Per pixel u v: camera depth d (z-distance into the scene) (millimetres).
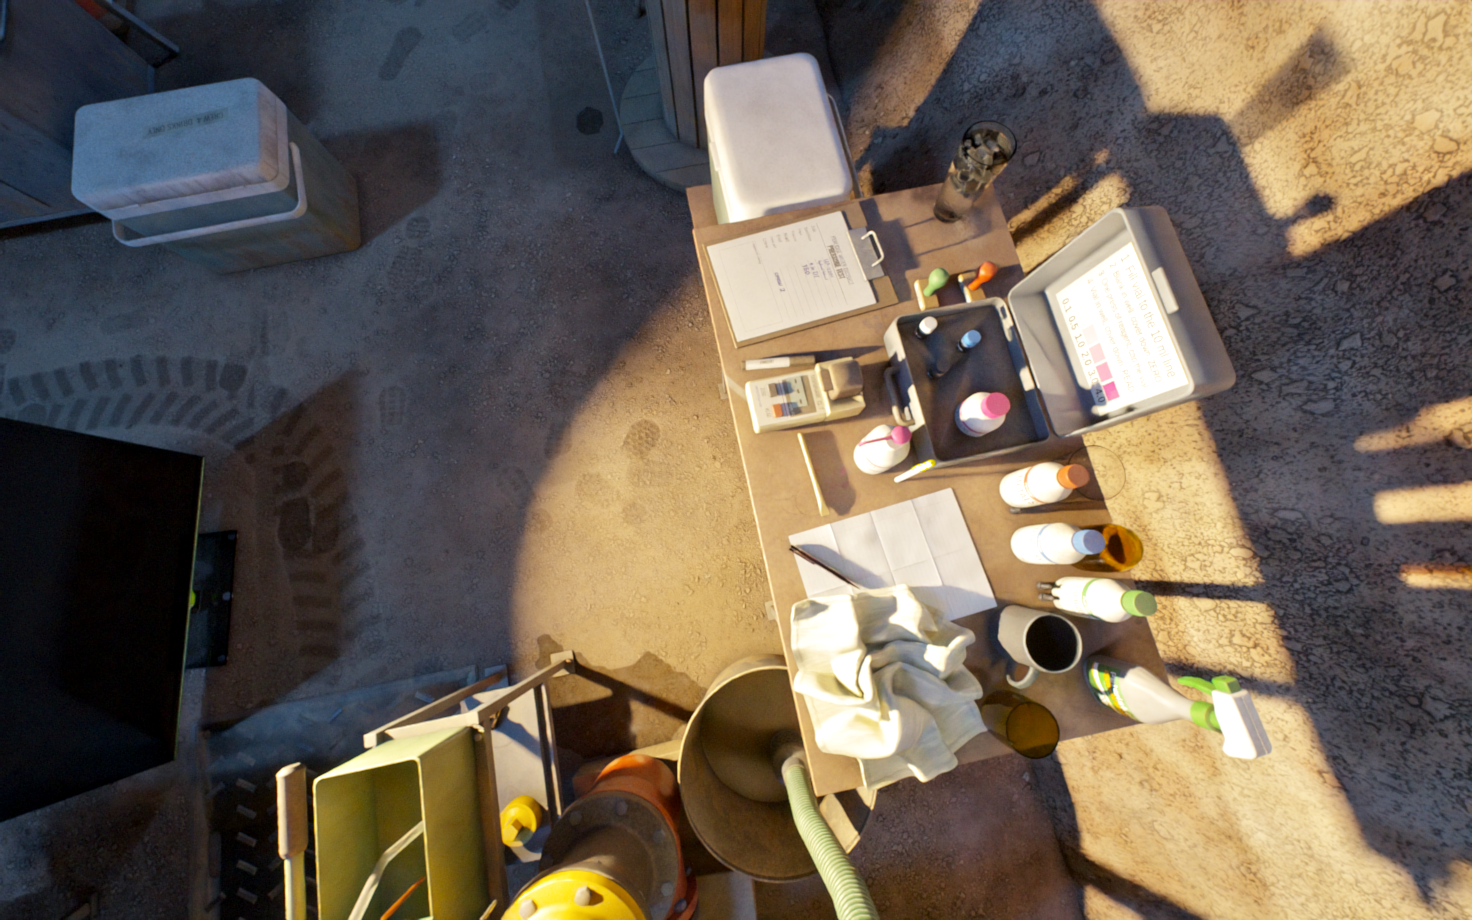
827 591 763
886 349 838
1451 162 740
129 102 1401
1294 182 925
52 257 1737
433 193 1776
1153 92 1093
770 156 936
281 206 1496
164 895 1361
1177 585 1114
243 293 1705
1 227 1652
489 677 1403
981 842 1372
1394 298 820
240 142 1373
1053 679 737
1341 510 886
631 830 974
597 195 1770
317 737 1430
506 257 1726
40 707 1132
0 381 1651
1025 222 1359
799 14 1916
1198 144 1052
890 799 1395
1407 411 814
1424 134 754
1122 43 1125
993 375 788
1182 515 1097
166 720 1374
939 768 696
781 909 1345
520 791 1218
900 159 1636
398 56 1892
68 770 1167
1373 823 884
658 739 1428
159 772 1420
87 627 1229
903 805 1392
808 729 726
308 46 1904
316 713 1443
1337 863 924
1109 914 1280
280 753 1423
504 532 1544
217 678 1467
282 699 1455
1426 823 829
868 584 764
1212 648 1063
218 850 1381
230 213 1484
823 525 783
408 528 1547
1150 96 1099
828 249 869
